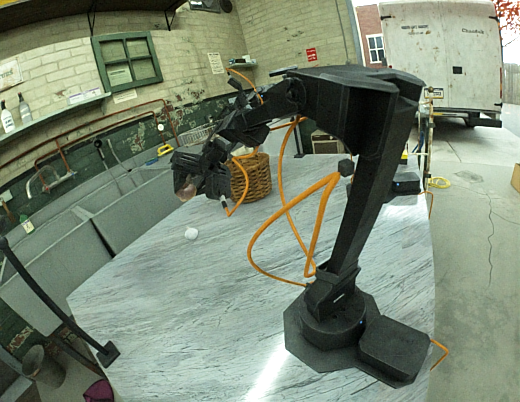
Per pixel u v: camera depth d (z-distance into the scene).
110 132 1.385
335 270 0.267
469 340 0.671
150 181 1.113
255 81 2.834
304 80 0.142
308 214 0.774
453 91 2.385
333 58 2.181
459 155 2.330
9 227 0.804
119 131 1.447
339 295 0.333
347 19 1.846
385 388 0.256
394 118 0.122
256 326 0.435
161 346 0.417
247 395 0.303
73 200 1.176
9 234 0.787
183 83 1.887
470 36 1.783
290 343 0.375
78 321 0.498
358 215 0.190
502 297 0.745
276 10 2.132
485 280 0.890
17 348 0.706
